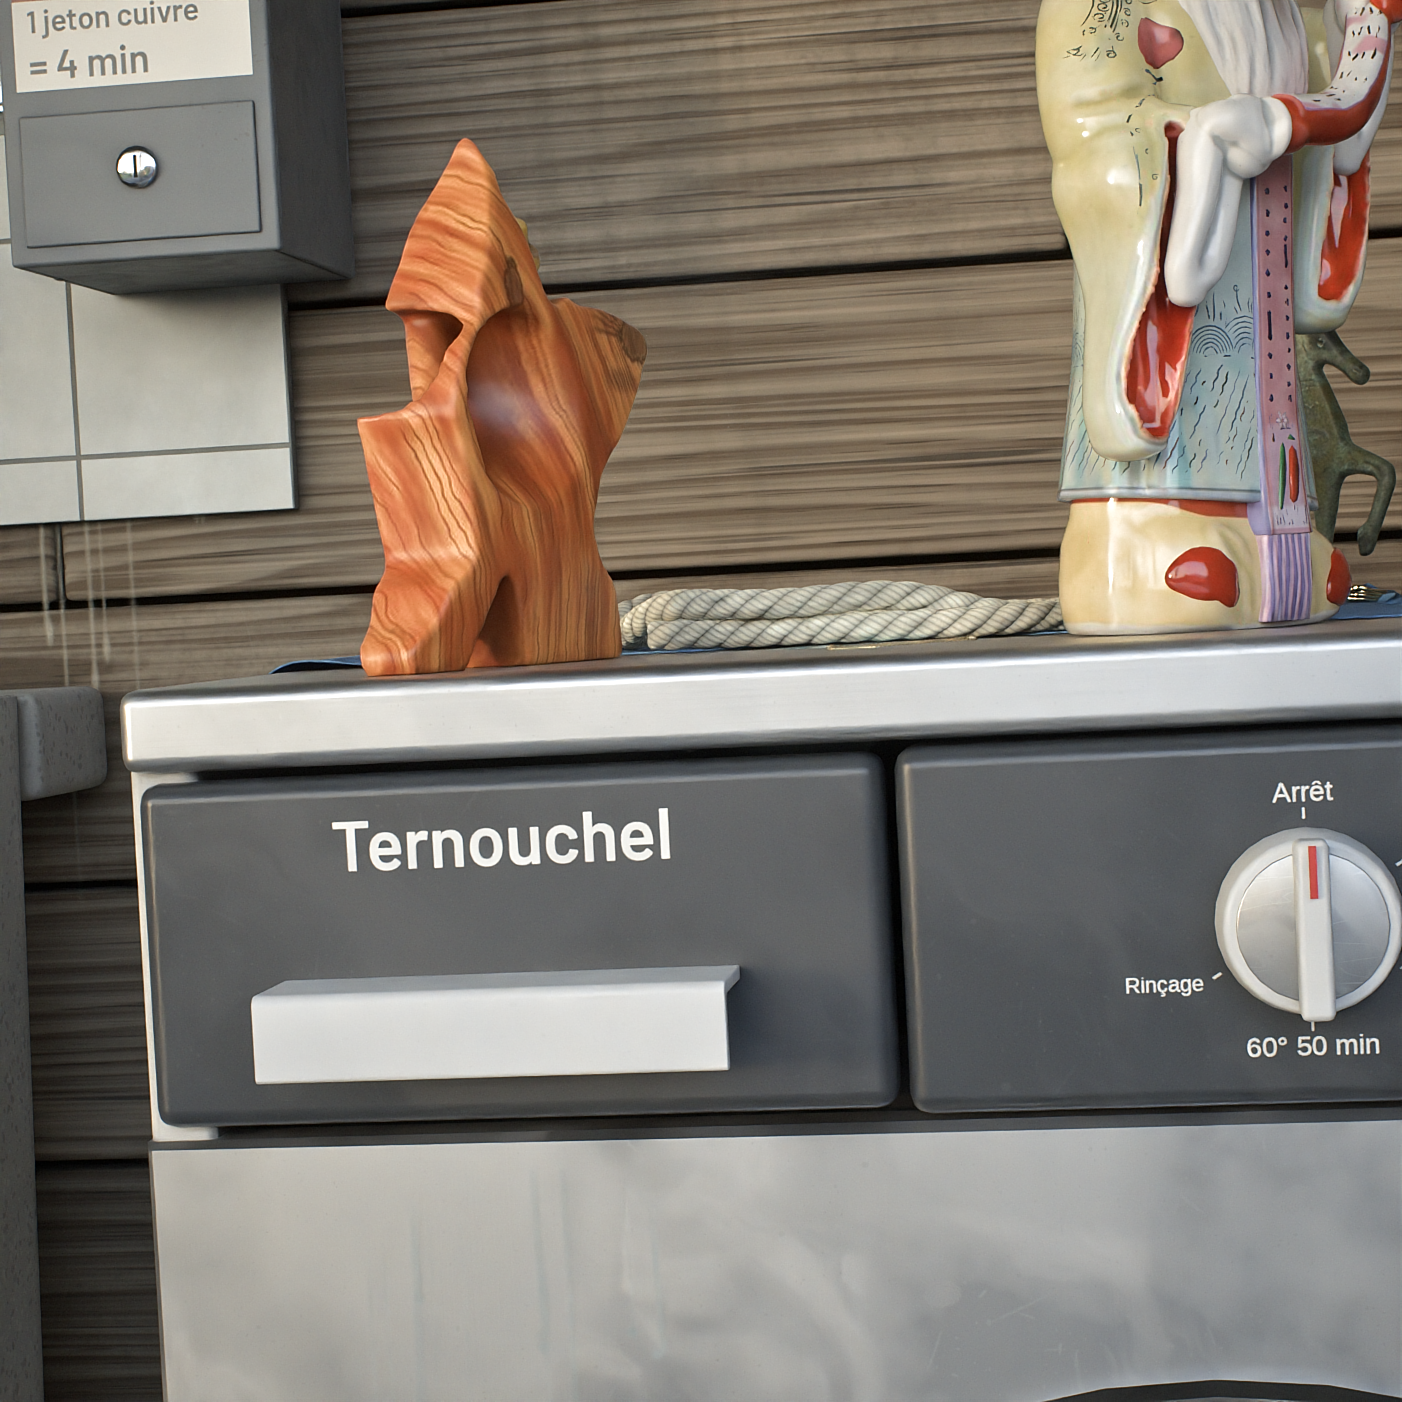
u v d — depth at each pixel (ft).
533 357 3.034
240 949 2.816
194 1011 2.824
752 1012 2.752
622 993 2.654
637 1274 2.791
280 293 4.829
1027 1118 2.744
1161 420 2.883
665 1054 2.651
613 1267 2.794
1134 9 2.898
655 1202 2.786
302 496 4.871
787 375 4.755
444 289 2.946
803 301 4.746
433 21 4.808
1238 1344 2.718
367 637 2.901
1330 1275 2.704
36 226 4.413
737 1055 2.756
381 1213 2.822
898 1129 2.755
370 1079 2.690
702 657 2.980
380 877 2.794
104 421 4.879
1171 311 2.900
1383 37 2.960
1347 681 2.665
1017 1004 2.718
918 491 4.735
